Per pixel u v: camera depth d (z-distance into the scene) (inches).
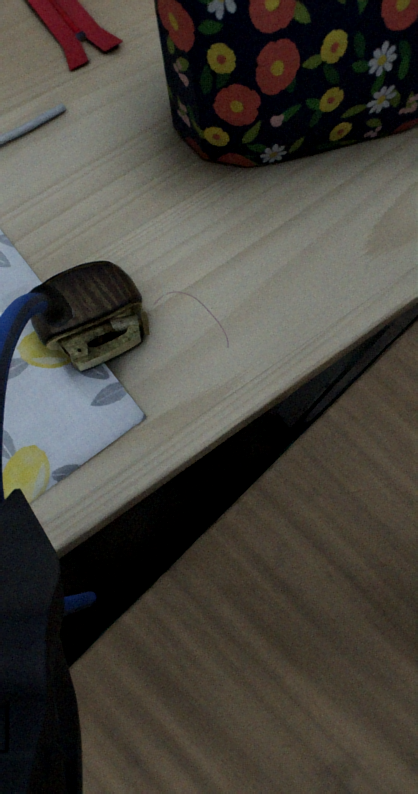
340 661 11.37
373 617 11.64
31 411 10.66
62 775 3.01
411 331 13.53
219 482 41.90
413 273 12.01
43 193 12.06
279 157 12.31
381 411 12.92
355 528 12.14
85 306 10.58
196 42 9.58
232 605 11.55
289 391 11.65
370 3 9.72
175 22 9.42
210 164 12.50
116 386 10.89
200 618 11.45
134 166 12.38
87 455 10.49
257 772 10.72
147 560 40.05
